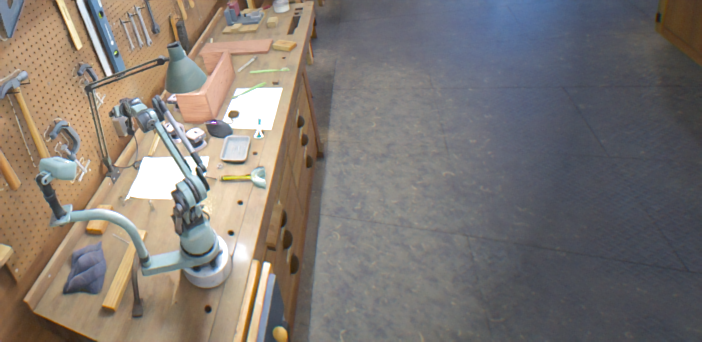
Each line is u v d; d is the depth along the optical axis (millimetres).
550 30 2804
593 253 1574
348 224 2024
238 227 1219
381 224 1967
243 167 1436
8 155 1219
